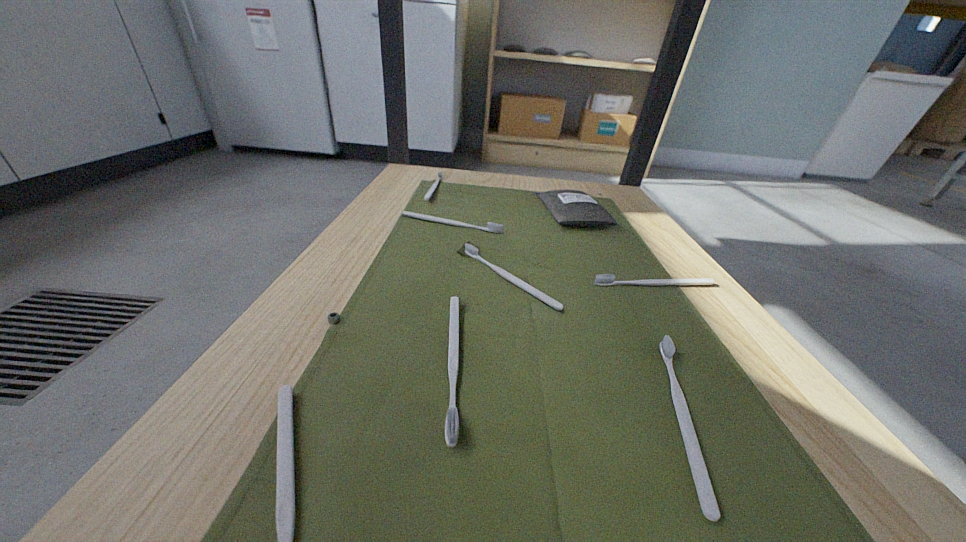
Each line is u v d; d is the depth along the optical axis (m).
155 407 0.280
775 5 1.812
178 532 0.213
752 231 1.465
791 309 0.990
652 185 1.912
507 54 1.703
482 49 1.982
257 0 1.414
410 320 0.391
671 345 0.370
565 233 0.620
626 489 0.256
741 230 1.464
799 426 0.316
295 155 1.831
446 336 0.375
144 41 1.367
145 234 1.041
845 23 1.841
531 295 0.452
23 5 1.013
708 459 0.281
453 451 0.269
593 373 0.348
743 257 1.248
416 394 0.310
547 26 1.893
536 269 0.507
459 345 0.365
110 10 1.239
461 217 0.641
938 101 3.490
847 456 0.294
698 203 1.717
